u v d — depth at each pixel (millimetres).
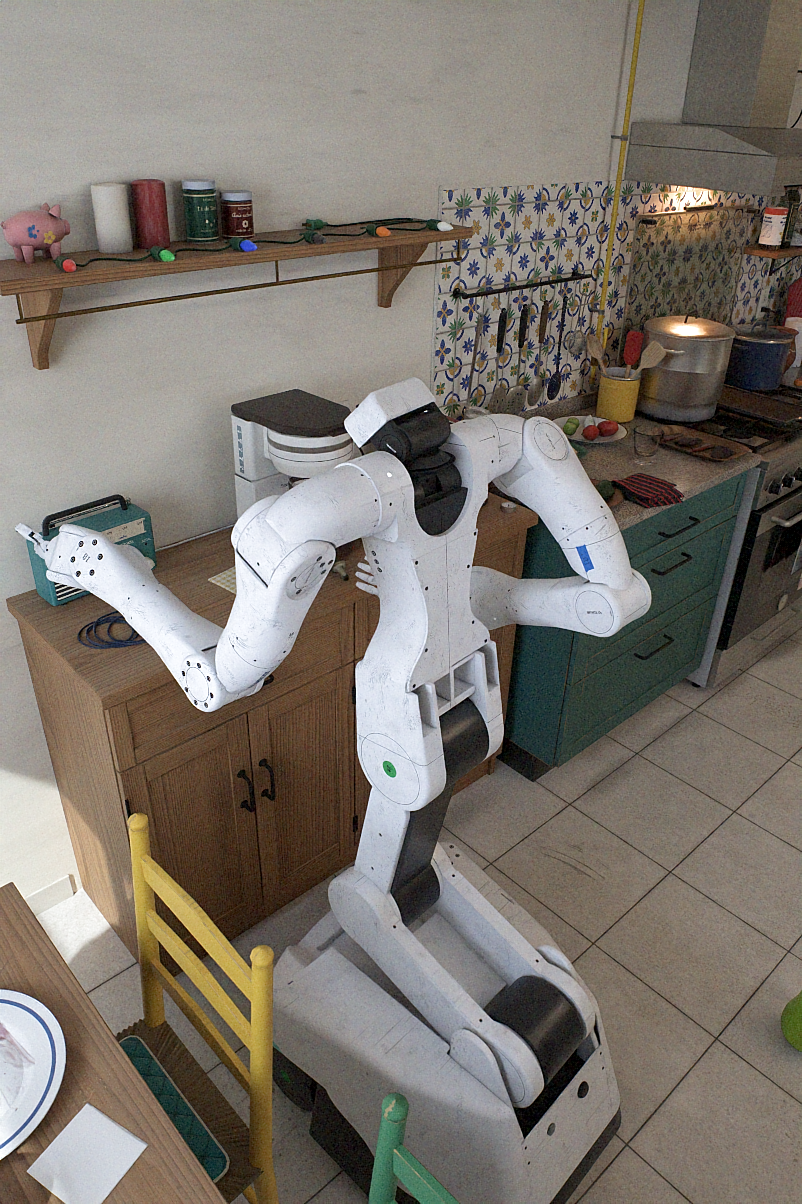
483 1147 1434
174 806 1776
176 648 1240
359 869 1596
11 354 1602
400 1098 909
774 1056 1893
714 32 2512
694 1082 1840
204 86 1641
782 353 3052
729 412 3009
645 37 2419
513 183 2301
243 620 1108
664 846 2436
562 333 2695
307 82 1783
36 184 1511
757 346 3029
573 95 2319
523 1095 1427
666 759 2758
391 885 1559
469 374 2480
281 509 1047
